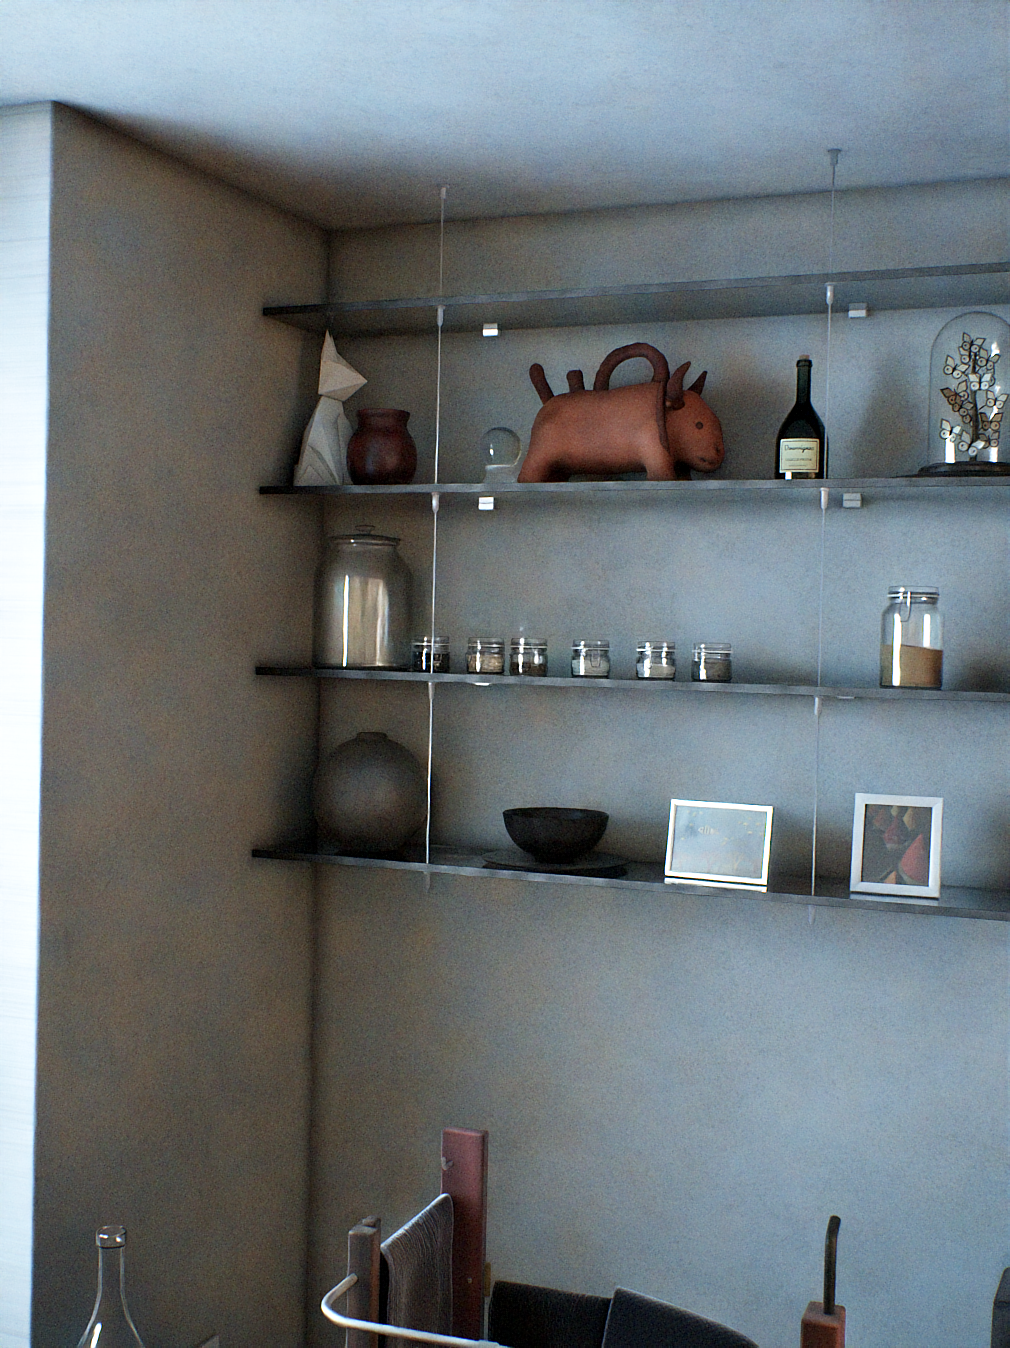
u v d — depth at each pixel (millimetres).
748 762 2959
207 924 2943
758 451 2945
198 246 2850
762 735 2949
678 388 2806
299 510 3193
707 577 2984
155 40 2224
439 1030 3200
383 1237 3253
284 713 3166
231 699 2992
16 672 2524
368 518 3244
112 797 2675
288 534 3158
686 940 3008
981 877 2807
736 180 2833
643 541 3029
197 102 2482
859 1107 2892
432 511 3191
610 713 3058
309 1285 3319
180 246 2801
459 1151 2249
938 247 2820
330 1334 3302
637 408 2827
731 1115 2980
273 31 2180
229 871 3004
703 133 2574
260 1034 3122
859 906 2637
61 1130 2582
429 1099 3211
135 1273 2776
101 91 2442
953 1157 2831
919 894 2674
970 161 2688
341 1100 3285
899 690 2608
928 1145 2847
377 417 3005
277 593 3128
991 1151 2807
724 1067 2984
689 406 2823
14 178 2513
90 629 2609
